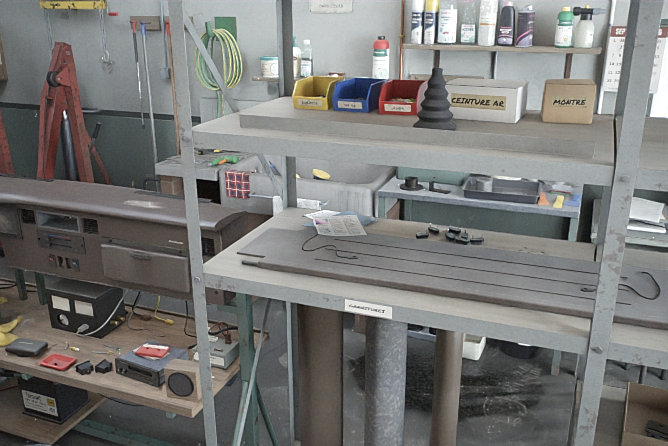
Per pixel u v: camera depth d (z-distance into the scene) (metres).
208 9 3.870
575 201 3.021
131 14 4.079
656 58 3.033
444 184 3.325
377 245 1.891
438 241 1.943
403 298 1.587
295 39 3.727
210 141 1.596
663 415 1.887
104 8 4.062
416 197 3.169
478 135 1.416
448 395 2.039
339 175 3.801
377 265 1.754
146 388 2.143
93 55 4.288
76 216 2.290
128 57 4.190
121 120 4.372
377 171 3.704
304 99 1.885
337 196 3.339
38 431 2.635
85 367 2.224
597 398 1.432
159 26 4.012
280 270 1.742
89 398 2.828
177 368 2.053
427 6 3.267
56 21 4.311
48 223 2.390
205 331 1.798
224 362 2.232
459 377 2.037
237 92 3.976
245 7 3.778
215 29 3.736
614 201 1.286
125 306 2.700
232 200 3.589
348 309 1.602
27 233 2.412
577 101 1.650
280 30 2.054
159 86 4.173
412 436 2.775
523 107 1.753
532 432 2.795
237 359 2.307
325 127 1.559
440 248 1.866
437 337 2.006
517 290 1.604
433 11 3.262
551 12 3.187
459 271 1.714
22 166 4.850
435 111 1.535
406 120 1.725
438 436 2.099
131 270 2.240
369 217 2.151
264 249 1.872
